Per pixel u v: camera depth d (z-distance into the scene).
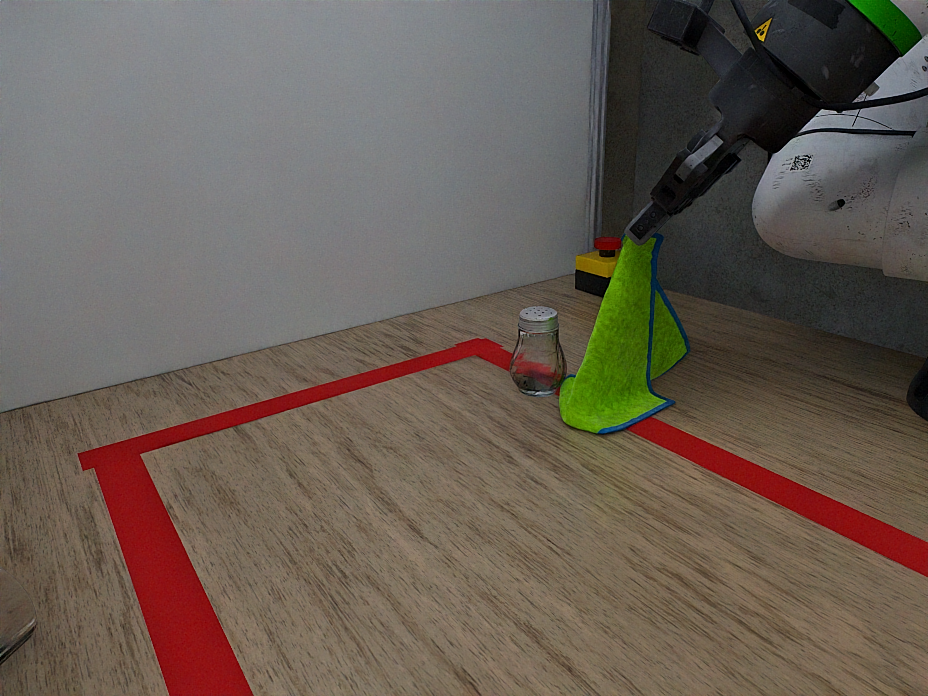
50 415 0.704
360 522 0.512
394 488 0.554
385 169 0.887
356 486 0.558
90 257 0.720
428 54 0.876
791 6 0.489
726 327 0.876
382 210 0.901
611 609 0.421
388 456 0.602
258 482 0.570
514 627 0.409
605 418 0.647
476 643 0.399
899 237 0.593
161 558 0.482
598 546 0.477
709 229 1.651
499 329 0.898
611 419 0.646
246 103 0.766
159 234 0.752
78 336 0.734
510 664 0.384
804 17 0.482
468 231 0.991
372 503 0.535
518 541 0.485
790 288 1.507
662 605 0.422
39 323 0.710
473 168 0.965
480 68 0.926
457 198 0.964
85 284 0.724
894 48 0.482
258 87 0.768
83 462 0.611
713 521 0.499
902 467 0.559
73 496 0.561
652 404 0.673
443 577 0.453
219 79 0.743
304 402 0.710
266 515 0.525
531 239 1.066
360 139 0.855
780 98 0.511
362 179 0.872
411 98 0.880
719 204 1.612
